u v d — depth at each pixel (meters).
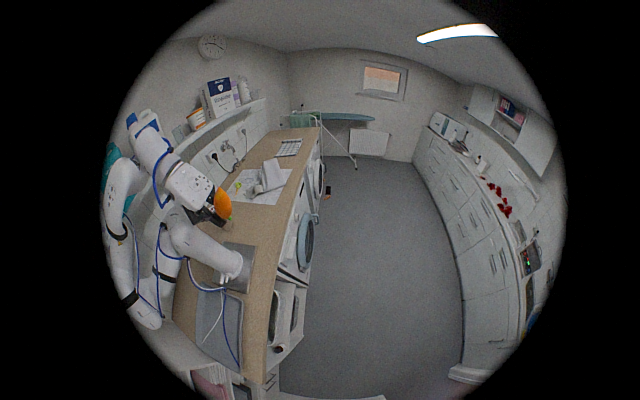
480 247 0.787
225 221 0.242
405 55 0.902
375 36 0.565
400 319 0.884
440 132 1.534
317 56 1.169
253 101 0.670
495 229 0.620
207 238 0.276
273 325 0.546
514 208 0.554
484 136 0.931
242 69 0.570
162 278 0.100
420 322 0.816
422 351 0.569
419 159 2.167
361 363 0.606
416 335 0.726
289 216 0.623
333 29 0.498
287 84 1.485
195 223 0.168
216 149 0.643
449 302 0.875
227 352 0.165
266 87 1.021
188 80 0.196
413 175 2.276
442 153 1.489
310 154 1.070
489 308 0.369
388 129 2.079
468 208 1.045
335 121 2.061
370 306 1.012
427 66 1.001
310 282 1.178
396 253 1.359
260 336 0.257
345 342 0.779
